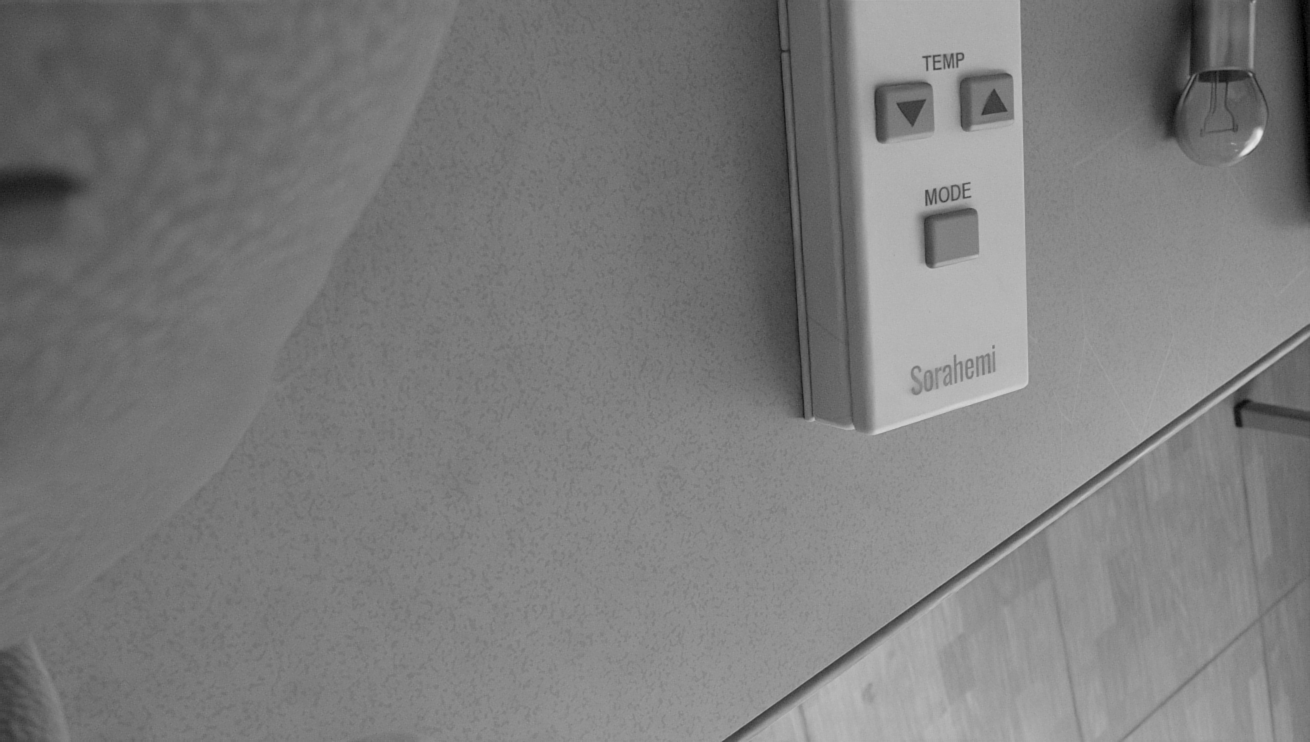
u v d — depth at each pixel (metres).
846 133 0.254
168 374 0.076
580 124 0.241
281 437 0.217
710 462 0.270
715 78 0.257
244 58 0.064
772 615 0.287
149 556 0.207
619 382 0.254
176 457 0.112
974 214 0.272
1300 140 0.382
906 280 0.266
